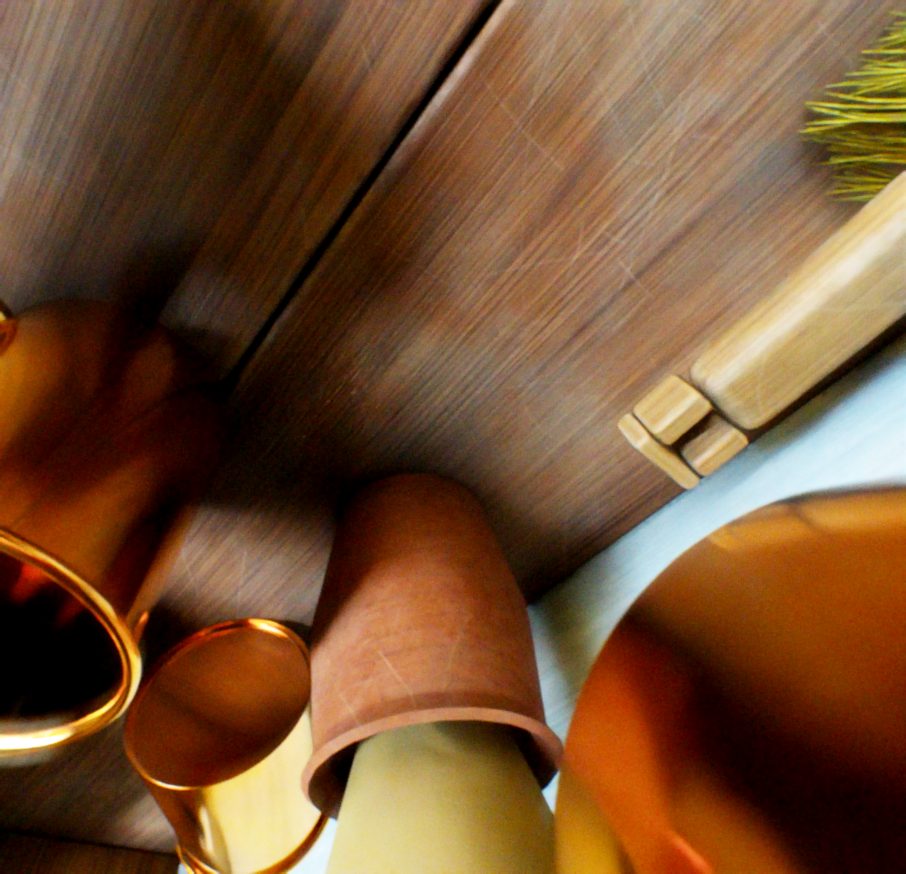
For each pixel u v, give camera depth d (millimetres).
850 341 120
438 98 134
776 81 139
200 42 122
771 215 160
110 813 365
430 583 147
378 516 179
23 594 150
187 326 163
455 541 165
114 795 349
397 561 154
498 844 102
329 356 174
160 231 146
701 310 177
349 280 159
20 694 128
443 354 177
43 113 128
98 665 130
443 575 150
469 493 208
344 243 153
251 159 138
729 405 129
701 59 134
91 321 142
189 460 142
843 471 180
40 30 118
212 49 123
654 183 151
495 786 114
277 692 222
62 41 120
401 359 177
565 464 212
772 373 124
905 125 115
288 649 241
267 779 200
